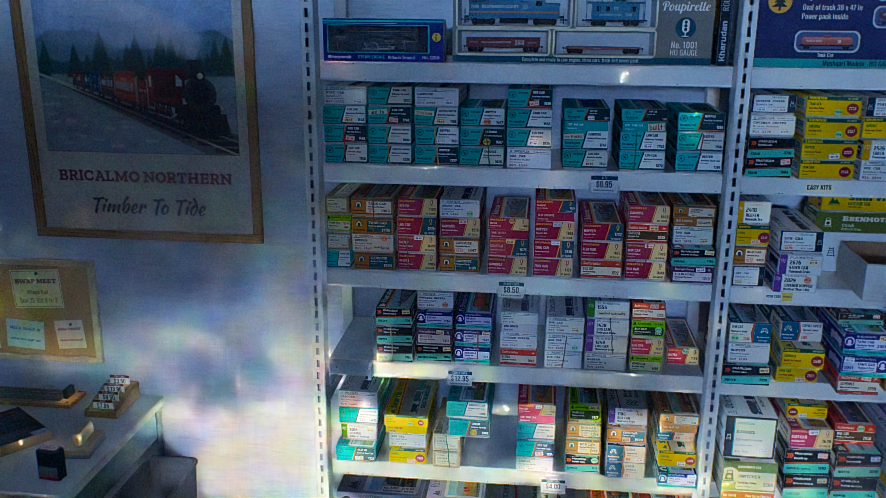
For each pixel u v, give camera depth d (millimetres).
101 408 2089
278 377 2183
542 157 1689
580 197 1977
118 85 2018
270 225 2076
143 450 2127
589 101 1778
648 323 1756
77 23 1989
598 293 1748
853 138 1577
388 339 1815
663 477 1798
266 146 2025
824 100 1572
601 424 1828
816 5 1566
